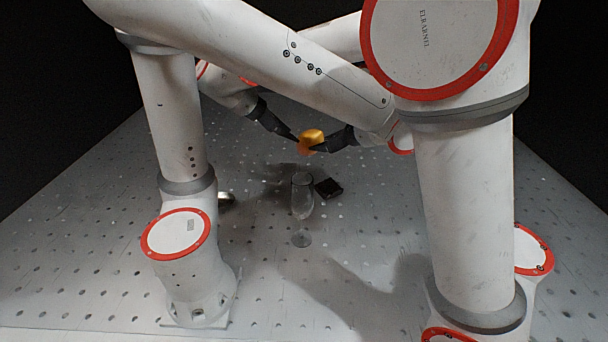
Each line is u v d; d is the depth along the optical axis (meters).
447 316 0.349
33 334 0.547
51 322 0.563
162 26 0.260
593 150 0.841
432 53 0.215
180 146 0.480
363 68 0.491
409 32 0.218
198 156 0.516
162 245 0.446
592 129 0.845
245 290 0.617
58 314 0.576
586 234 0.741
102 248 0.710
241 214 0.805
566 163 0.928
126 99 1.299
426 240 0.727
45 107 0.905
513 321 0.318
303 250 0.703
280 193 0.878
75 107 1.019
